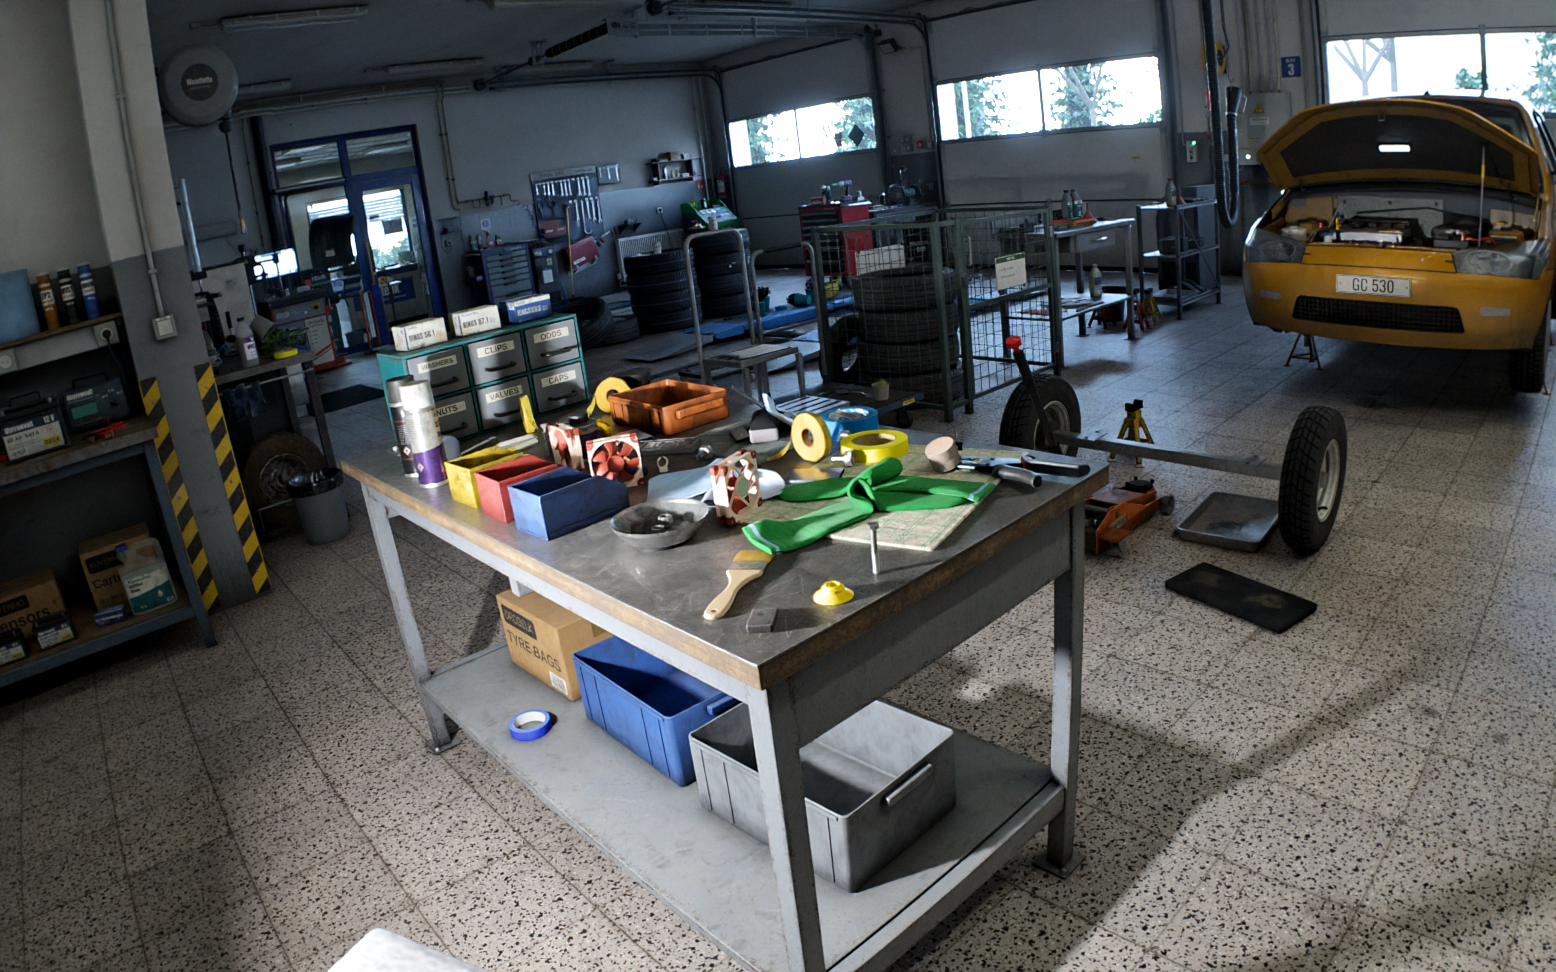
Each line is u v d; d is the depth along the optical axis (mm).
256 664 3031
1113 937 1513
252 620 3418
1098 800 1890
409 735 2502
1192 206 6744
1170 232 7627
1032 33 9555
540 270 12248
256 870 1946
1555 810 1489
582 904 1796
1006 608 1387
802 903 1177
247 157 9828
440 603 3388
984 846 1526
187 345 3302
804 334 7283
